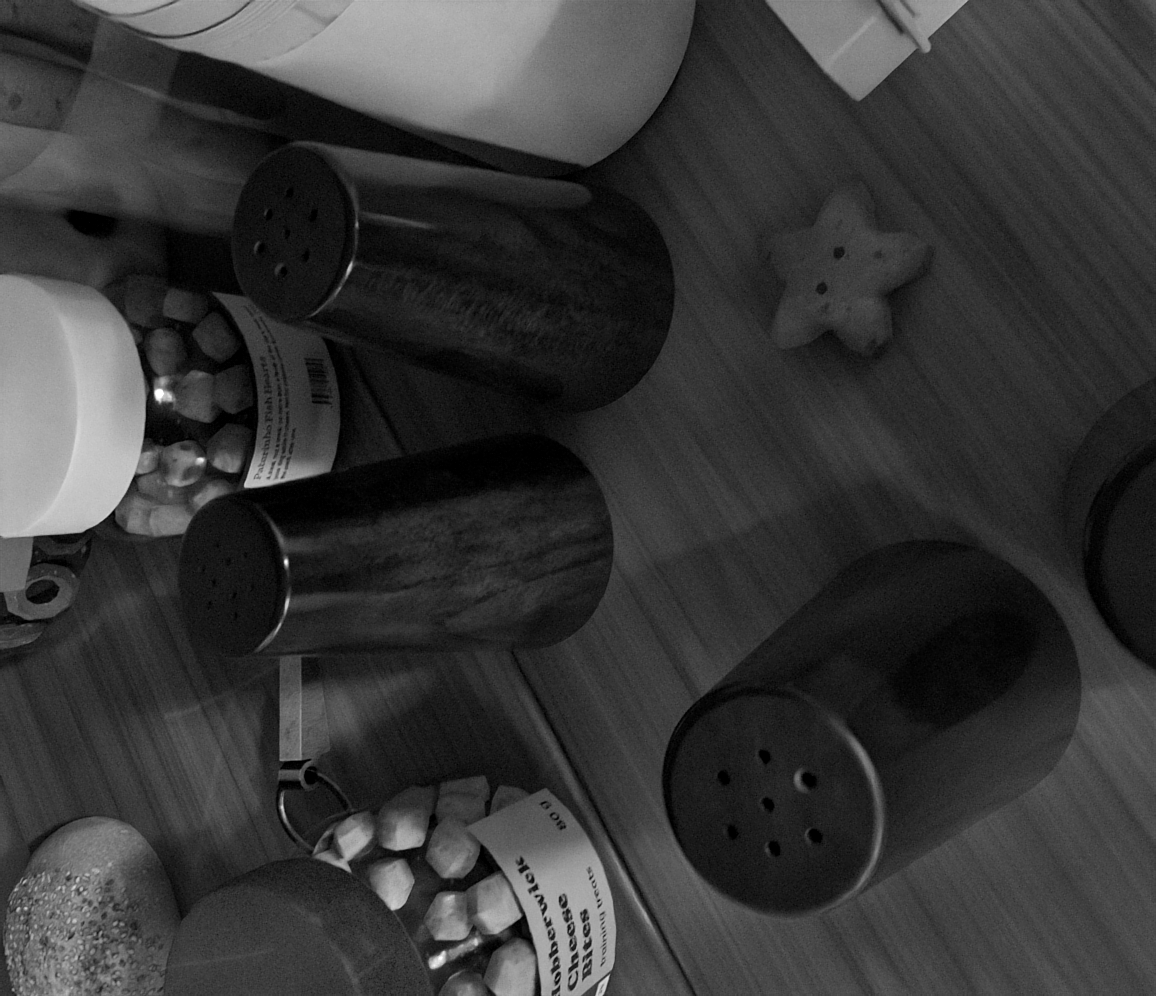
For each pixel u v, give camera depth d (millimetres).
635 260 235
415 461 228
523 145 239
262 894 204
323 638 197
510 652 279
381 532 202
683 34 241
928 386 218
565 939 234
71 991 326
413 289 187
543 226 212
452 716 287
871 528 225
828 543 230
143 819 359
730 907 245
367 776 304
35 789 393
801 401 232
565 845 247
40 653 389
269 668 325
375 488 209
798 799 135
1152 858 198
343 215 174
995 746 163
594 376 240
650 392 252
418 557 208
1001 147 209
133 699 361
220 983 211
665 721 252
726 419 242
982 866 215
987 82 210
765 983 240
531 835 243
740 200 239
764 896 138
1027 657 183
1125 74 197
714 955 247
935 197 216
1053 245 205
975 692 161
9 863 467
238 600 190
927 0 202
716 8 241
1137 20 196
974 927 216
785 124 233
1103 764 202
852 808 131
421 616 213
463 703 285
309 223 179
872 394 224
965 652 167
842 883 132
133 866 339
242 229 187
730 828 143
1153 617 113
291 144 181
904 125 219
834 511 229
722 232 241
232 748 335
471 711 283
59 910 330
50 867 340
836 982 232
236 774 334
